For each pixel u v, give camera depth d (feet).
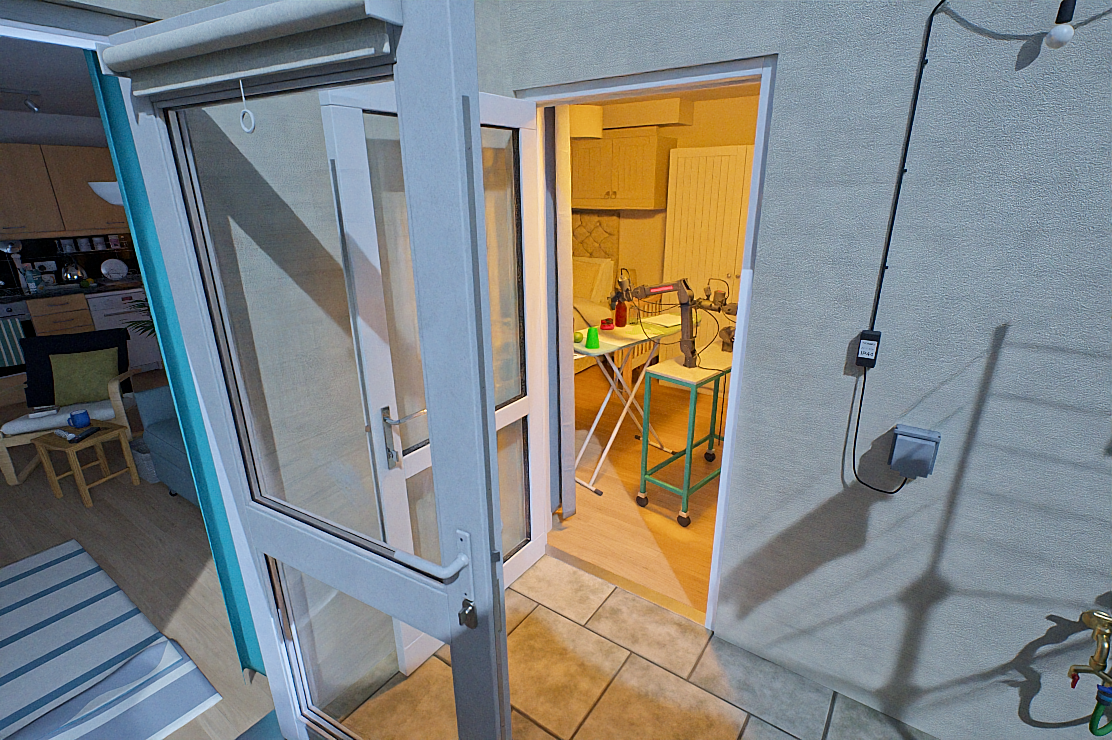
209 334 4.184
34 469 11.648
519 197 6.666
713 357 9.702
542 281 7.863
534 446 7.887
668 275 14.921
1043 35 3.922
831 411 5.503
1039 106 4.034
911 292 4.823
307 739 5.538
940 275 4.667
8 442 10.684
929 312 4.787
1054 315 4.309
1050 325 4.340
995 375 4.637
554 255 8.046
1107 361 4.204
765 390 5.840
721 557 6.829
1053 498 4.639
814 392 5.548
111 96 4.524
